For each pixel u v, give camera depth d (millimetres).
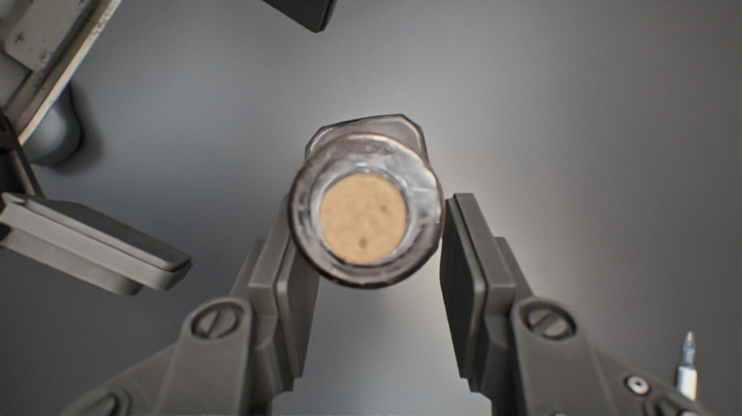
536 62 381
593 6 384
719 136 358
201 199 385
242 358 64
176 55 409
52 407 367
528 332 67
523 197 363
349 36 398
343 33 399
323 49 398
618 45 377
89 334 374
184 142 395
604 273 349
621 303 344
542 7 388
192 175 389
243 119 394
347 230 75
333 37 400
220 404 57
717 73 367
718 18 374
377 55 393
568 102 373
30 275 387
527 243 357
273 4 137
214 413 56
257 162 386
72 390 368
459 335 92
